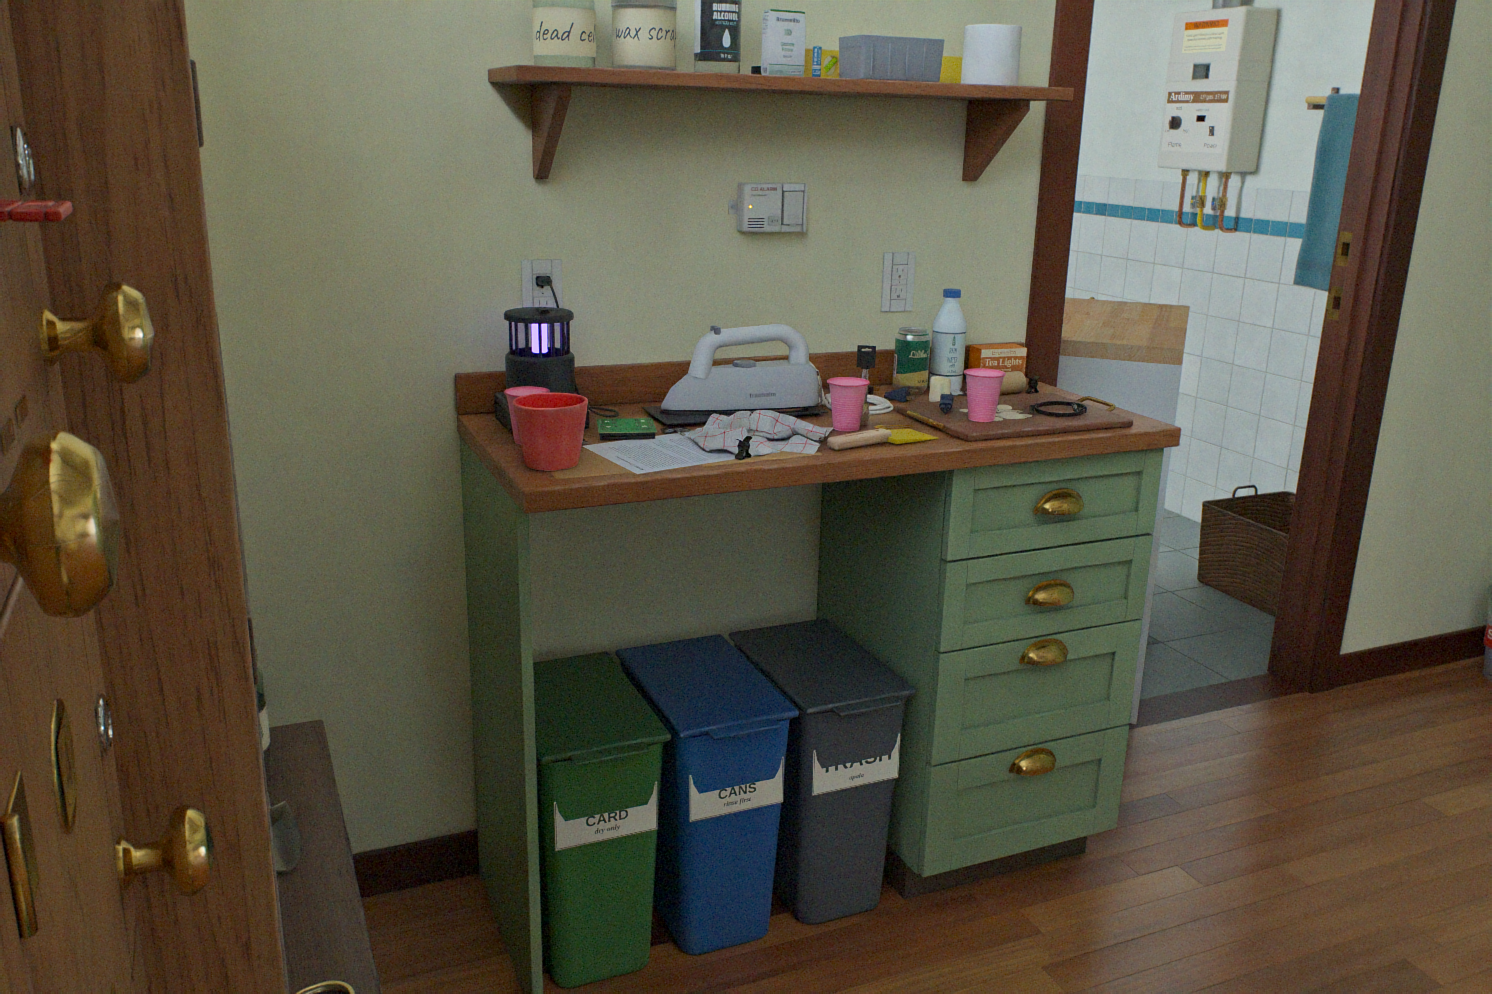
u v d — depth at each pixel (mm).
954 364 2329
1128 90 4661
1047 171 2397
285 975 706
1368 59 2824
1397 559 3174
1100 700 2251
